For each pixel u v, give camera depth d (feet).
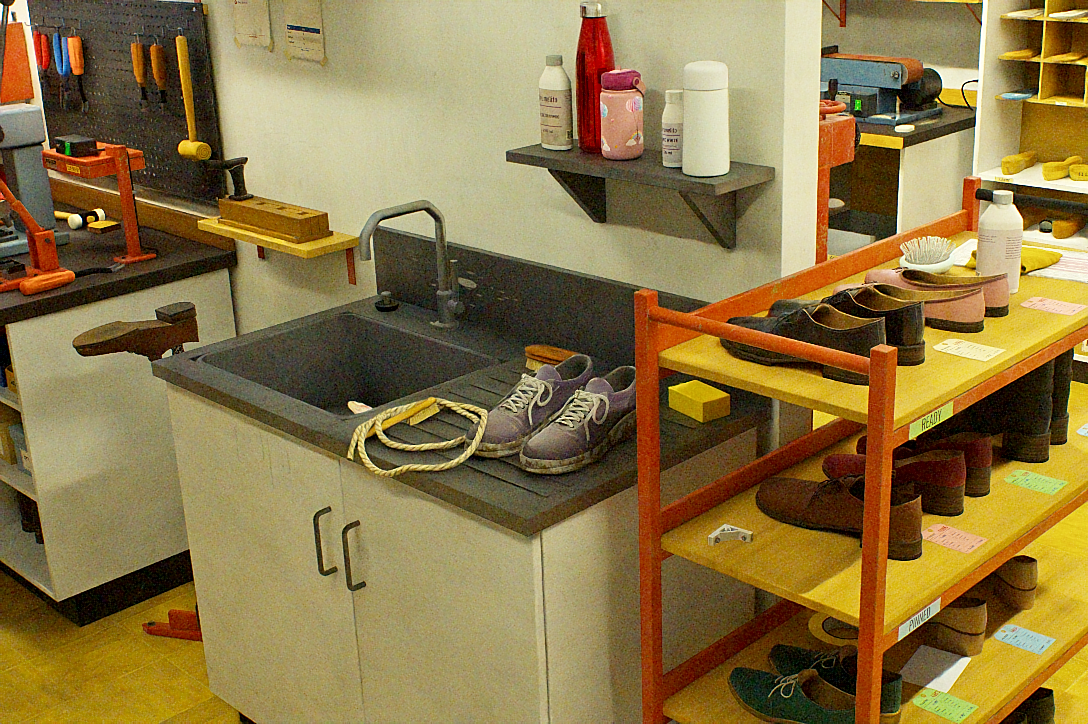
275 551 8.649
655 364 6.594
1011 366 6.429
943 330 6.789
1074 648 7.753
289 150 10.748
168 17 11.379
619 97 7.630
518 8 8.536
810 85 7.434
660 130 7.970
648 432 6.673
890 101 16.345
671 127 7.456
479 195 9.267
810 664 7.291
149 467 11.629
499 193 9.117
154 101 11.907
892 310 6.291
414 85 9.451
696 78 7.108
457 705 7.617
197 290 11.597
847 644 7.201
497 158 9.040
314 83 10.278
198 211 12.005
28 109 11.804
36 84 13.634
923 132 15.510
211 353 9.167
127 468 11.481
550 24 8.376
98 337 9.878
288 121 10.653
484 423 7.319
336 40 9.946
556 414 7.615
